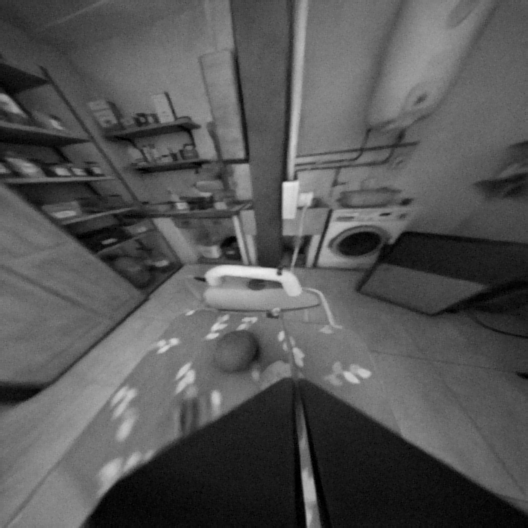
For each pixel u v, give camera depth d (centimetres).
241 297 31.3
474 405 68.7
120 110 134.9
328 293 137.8
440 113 105.1
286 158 25.1
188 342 27.4
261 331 28.3
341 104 109.9
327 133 122.8
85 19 92.0
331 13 85.3
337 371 21.8
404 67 76.6
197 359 24.7
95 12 88.8
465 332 97.8
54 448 66.6
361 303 124.9
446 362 84.2
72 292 92.2
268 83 17.9
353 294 134.5
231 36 96.5
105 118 129.1
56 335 87.4
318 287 145.9
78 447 17.2
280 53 16.2
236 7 14.6
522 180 107.4
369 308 119.9
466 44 68.5
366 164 130.8
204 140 140.9
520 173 105.9
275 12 14.5
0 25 88.9
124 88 123.7
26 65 98.3
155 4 87.8
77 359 100.4
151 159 150.5
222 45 99.7
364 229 123.8
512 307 98.8
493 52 85.6
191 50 103.3
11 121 94.6
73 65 118.4
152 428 18.1
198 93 118.4
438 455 57.8
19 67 73.8
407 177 135.3
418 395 73.0
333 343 25.3
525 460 55.5
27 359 78.0
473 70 90.8
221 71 17.1
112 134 133.0
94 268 102.3
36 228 77.5
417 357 87.3
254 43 16.0
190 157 140.7
